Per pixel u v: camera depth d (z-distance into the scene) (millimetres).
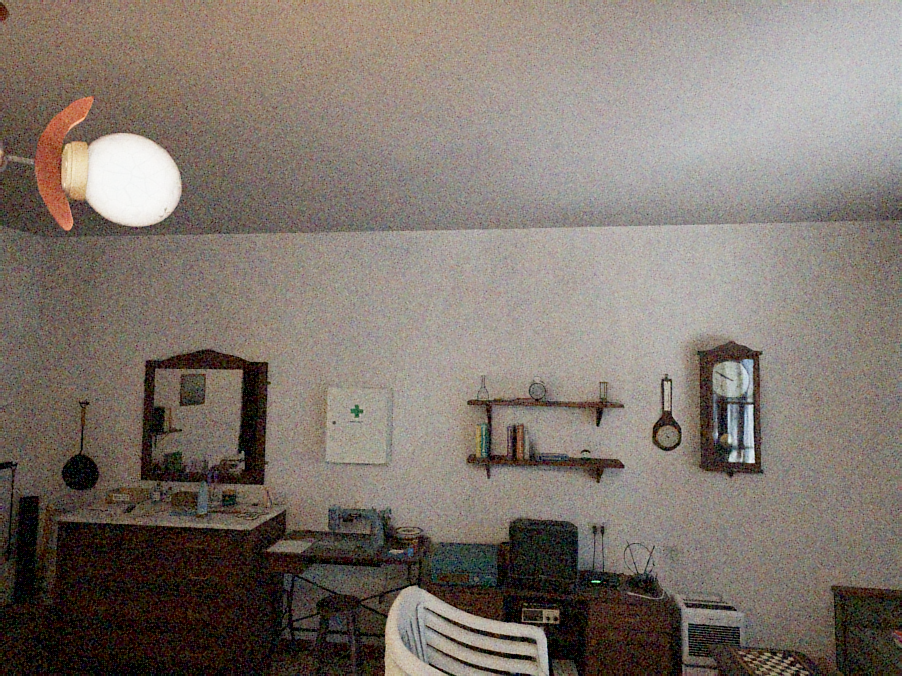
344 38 1565
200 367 3794
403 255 3685
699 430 3385
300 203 3118
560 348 3519
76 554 3325
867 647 2923
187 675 3351
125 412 3886
